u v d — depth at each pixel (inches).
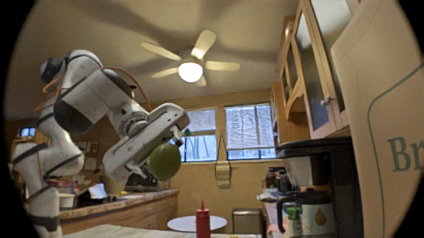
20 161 19.90
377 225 5.30
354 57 6.51
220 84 110.42
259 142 112.76
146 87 111.11
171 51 78.50
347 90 7.15
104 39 68.30
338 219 20.64
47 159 22.09
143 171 12.83
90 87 15.85
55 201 21.99
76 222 44.35
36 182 20.54
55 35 62.55
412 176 3.94
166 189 111.36
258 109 115.72
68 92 17.16
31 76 88.50
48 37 62.85
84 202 56.76
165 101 131.70
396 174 4.67
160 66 89.47
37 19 52.88
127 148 14.53
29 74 86.25
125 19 59.71
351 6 20.07
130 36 68.04
